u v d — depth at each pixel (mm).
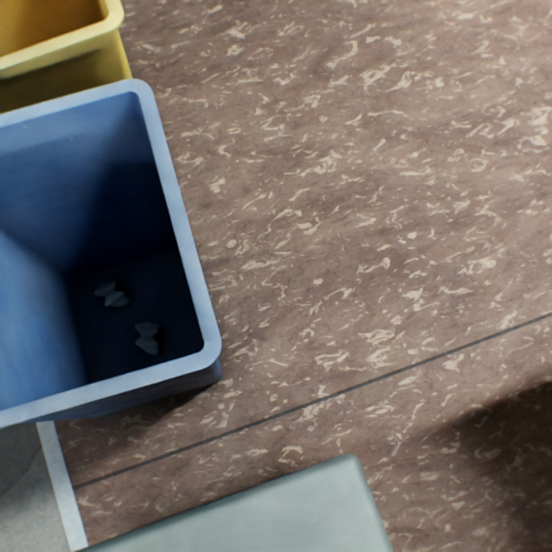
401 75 1148
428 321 1031
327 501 370
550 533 946
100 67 712
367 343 1021
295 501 370
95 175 754
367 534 366
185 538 365
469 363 1013
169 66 1151
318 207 1081
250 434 983
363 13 1183
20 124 616
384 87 1141
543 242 1067
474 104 1134
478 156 1107
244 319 1030
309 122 1122
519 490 963
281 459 974
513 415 992
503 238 1068
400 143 1113
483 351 1018
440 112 1129
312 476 375
